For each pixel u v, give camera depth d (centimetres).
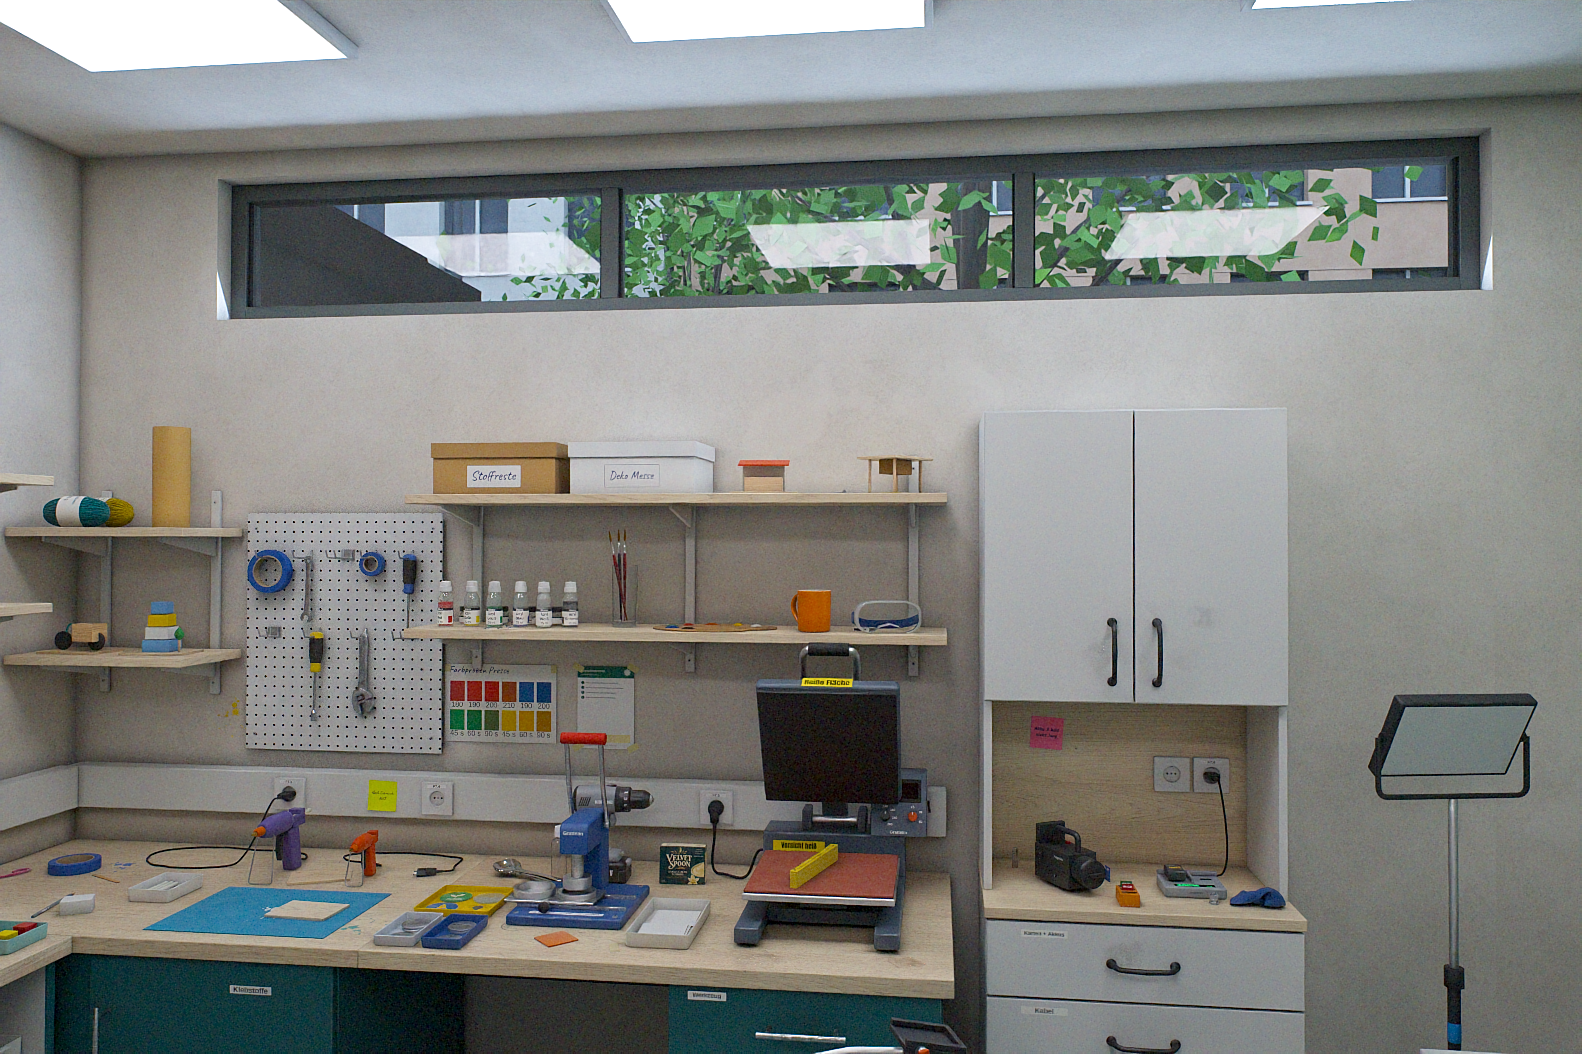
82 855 288.8
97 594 314.9
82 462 316.1
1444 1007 269.5
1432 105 272.7
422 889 269.6
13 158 293.8
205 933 239.3
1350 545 273.6
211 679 308.8
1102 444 252.0
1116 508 251.4
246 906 256.2
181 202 313.4
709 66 254.3
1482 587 269.7
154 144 305.7
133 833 312.6
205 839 309.9
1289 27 234.2
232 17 224.3
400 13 228.9
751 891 235.4
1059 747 279.3
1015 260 290.5
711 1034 222.8
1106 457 251.9
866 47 244.3
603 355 297.7
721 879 278.0
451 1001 288.9
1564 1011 266.2
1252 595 247.6
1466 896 269.2
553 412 299.2
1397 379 272.8
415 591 300.7
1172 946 239.0
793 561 290.6
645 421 296.0
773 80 262.0
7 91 269.5
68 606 312.4
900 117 284.8
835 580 289.1
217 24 227.4
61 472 309.9
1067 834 279.1
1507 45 242.5
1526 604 268.4
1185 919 238.6
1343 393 274.3
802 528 290.4
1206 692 248.5
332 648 303.5
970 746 284.3
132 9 221.0
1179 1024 238.6
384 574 301.9
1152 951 239.5
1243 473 248.2
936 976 216.7
